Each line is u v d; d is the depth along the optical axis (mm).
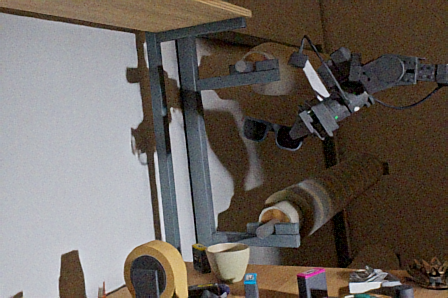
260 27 2496
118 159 1447
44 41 1268
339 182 2103
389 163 3225
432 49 3133
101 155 1388
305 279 1090
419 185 3140
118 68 1504
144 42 1636
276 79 1621
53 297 1181
